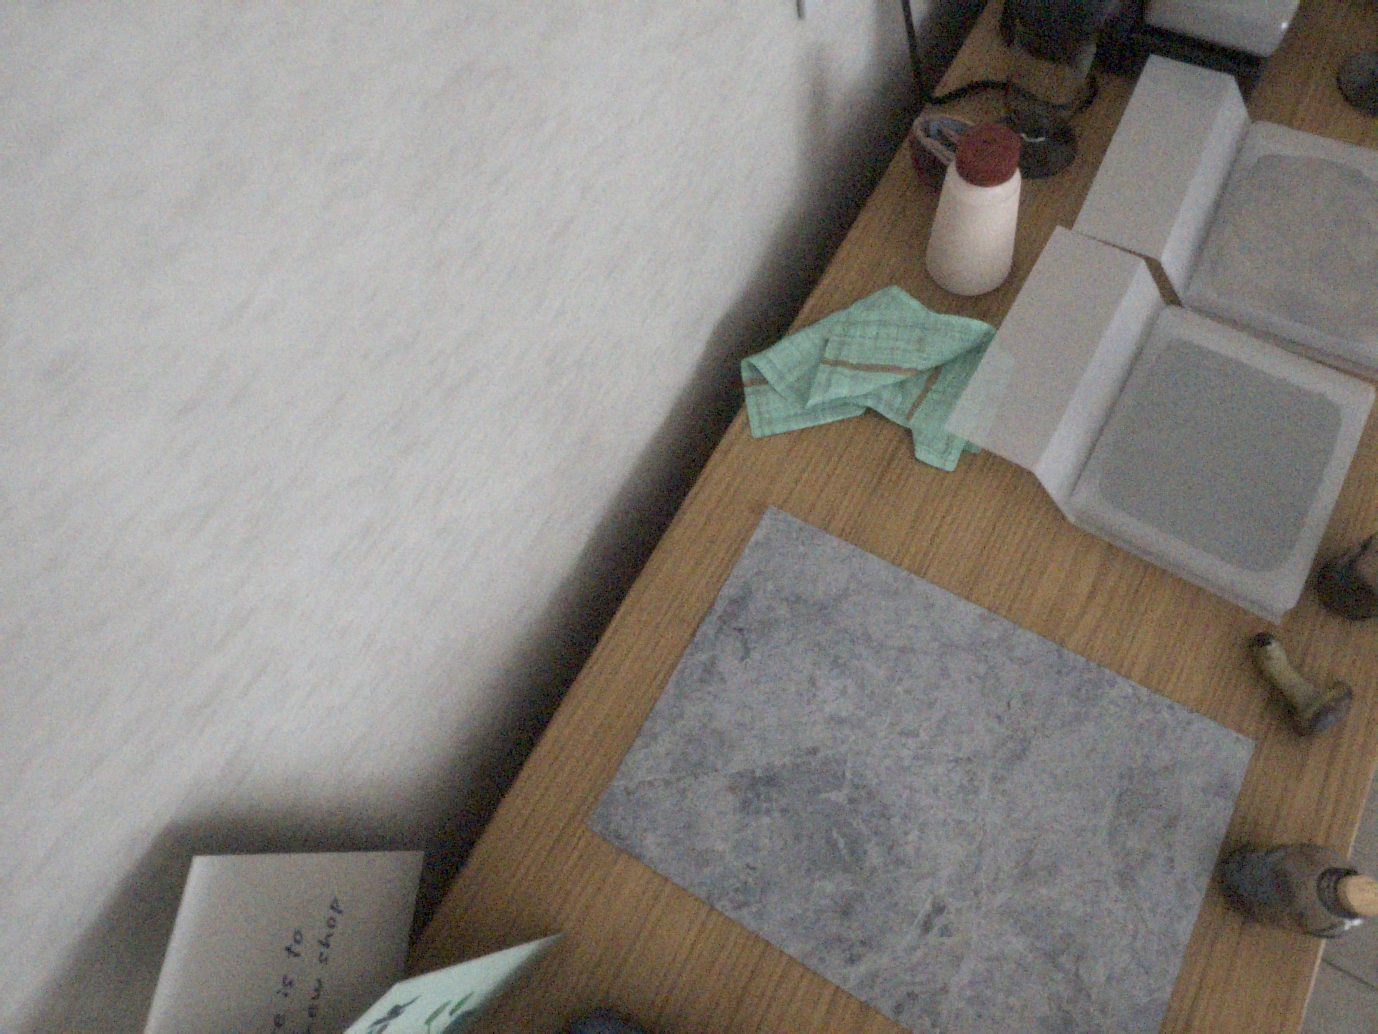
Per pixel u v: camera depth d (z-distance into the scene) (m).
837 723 0.479
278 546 0.311
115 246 0.219
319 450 0.309
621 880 0.459
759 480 0.541
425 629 0.420
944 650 0.489
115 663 0.271
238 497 0.286
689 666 0.498
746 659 0.497
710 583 0.518
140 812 0.306
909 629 0.495
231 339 0.259
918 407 0.543
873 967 0.432
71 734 0.268
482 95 0.307
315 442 0.306
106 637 0.264
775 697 0.487
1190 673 0.473
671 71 0.406
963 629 0.492
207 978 0.317
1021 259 0.586
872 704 0.481
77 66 0.196
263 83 0.235
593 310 0.435
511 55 0.311
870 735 0.475
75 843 0.287
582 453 0.488
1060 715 0.470
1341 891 0.343
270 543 0.307
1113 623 0.487
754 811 0.465
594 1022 0.403
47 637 0.247
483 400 0.384
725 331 0.600
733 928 0.446
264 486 0.294
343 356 0.301
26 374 0.213
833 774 0.469
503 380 0.391
